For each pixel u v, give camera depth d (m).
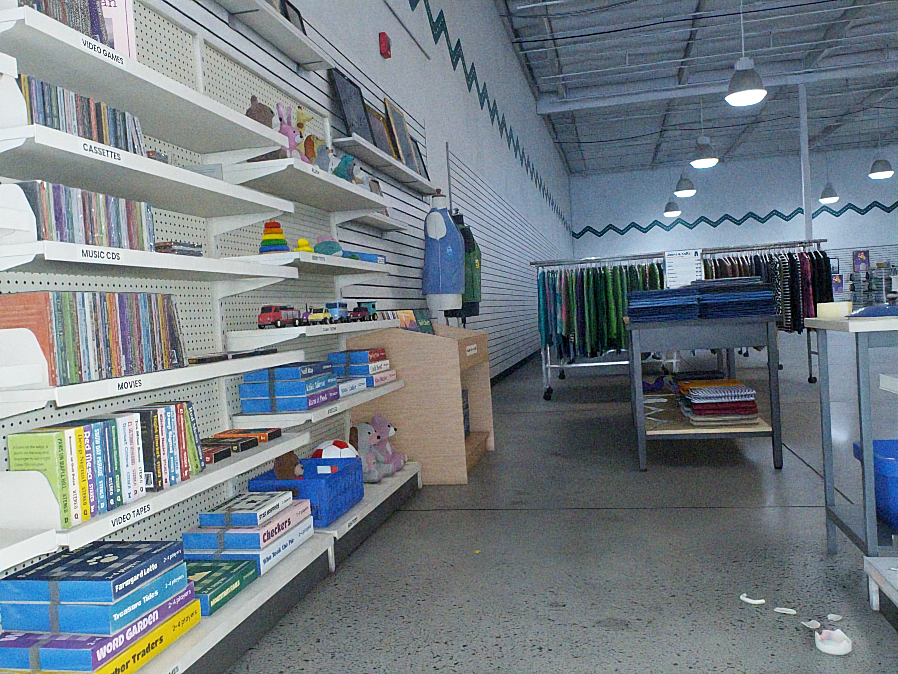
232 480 2.663
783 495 3.255
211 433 2.596
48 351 1.469
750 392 3.835
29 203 1.477
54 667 1.512
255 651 2.042
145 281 2.280
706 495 3.338
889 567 1.934
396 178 5.143
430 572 2.576
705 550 2.616
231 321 2.775
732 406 3.835
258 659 1.992
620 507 3.234
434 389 3.873
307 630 2.158
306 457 3.359
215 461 2.116
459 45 7.909
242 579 2.078
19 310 1.478
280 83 3.425
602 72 15.179
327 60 3.632
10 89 1.456
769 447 4.280
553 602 2.245
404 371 3.902
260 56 3.240
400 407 3.916
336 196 3.332
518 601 2.270
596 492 3.518
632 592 2.282
